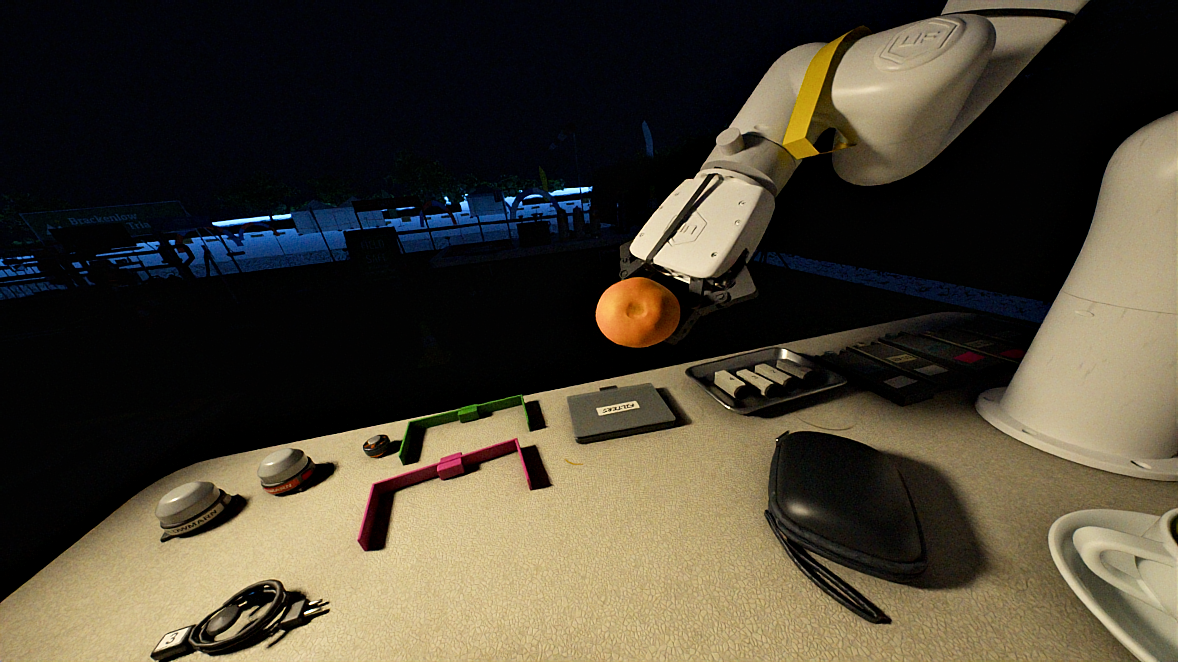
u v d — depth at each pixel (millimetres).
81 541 301
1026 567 215
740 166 276
